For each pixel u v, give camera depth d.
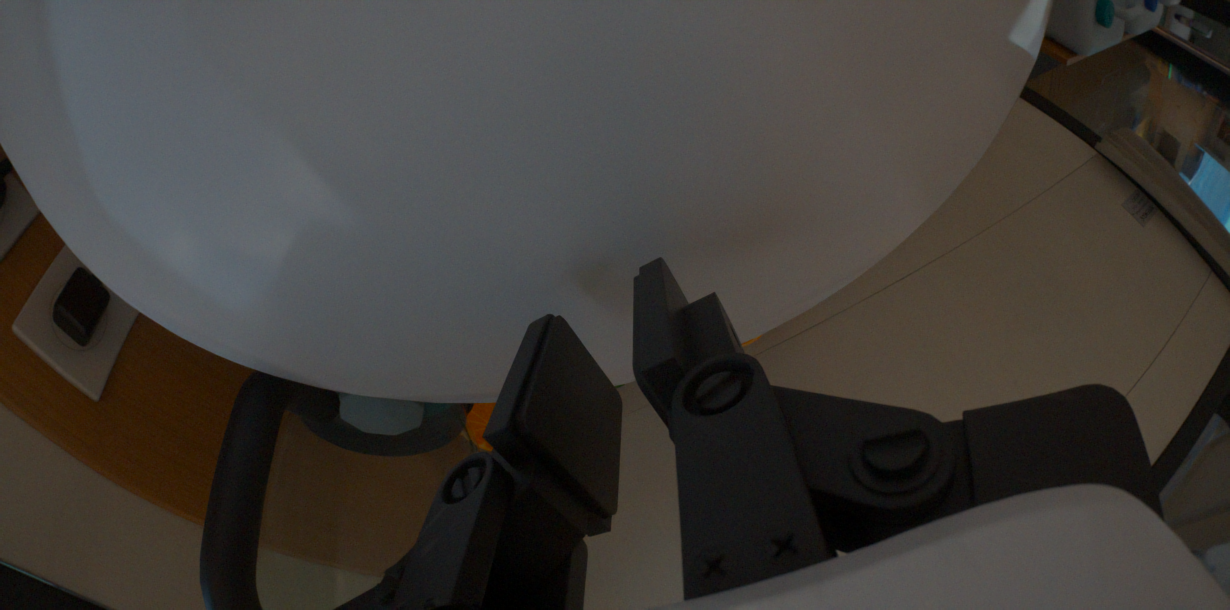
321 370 0.106
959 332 0.369
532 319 0.112
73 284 0.121
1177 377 0.184
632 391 0.508
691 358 0.067
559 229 0.094
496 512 0.056
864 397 0.384
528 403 0.069
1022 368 0.314
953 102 0.088
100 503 0.118
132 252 0.062
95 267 0.059
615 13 0.063
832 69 0.078
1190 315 0.191
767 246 0.113
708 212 0.100
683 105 0.079
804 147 0.091
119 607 0.092
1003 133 0.465
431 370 0.117
